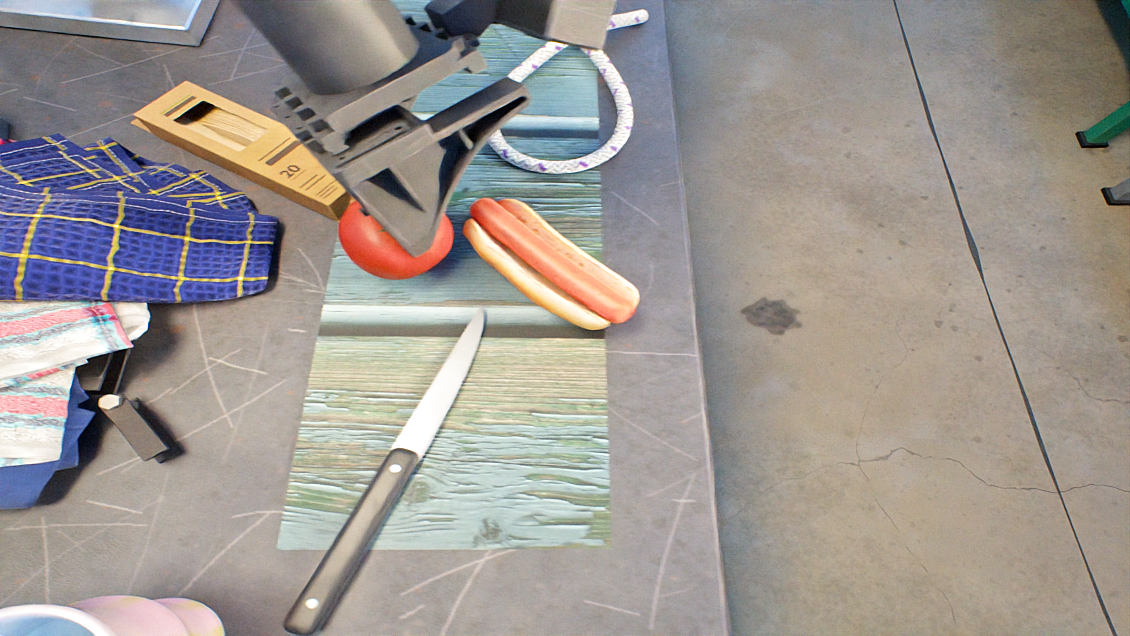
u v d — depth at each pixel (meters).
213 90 0.440
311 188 0.377
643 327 0.371
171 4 0.450
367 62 0.254
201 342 0.356
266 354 0.354
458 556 0.311
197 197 0.378
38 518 0.312
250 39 0.463
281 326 0.362
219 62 0.452
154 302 0.345
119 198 0.345
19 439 0.295
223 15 0.473
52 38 0.454
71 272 0.315
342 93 0.264
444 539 0.312
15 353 0.302
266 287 0.373
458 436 0.336
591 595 0.305
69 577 0.300
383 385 0.347
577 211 0.404
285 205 0.400
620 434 0.342
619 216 0.406
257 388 0.345
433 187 0.303
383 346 0.357
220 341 0.357
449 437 0.335
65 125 0.421
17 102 0.427
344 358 0.353
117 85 0.438
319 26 0.237
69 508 0.314
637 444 0.340
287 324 0.363
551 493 0.324
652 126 0.442
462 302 0.372
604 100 0.451
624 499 0.326
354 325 0.362
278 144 0.391
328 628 0.294
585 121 0.439
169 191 0.377
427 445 0.328
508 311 0.370
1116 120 1.484
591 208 0.406
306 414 0.338
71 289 0.317
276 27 0.239
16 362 0.300
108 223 0.333
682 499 0.327
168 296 0.345
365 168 0.259
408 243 0.323
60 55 0.447
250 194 0.403
